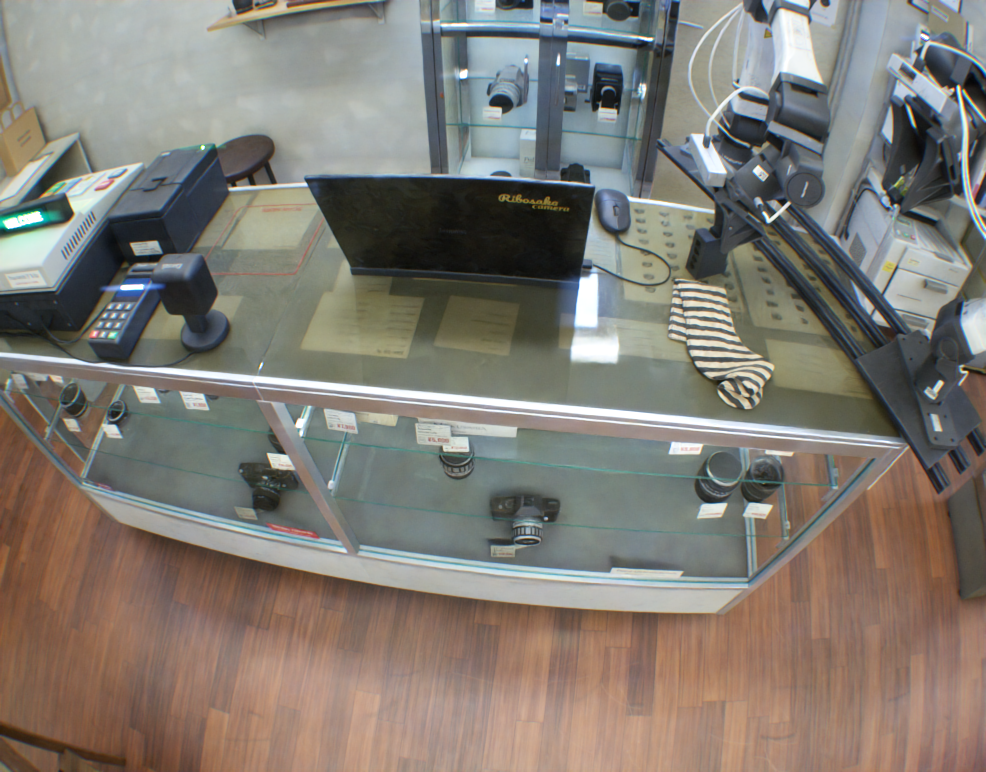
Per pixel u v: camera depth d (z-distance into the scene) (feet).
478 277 2.635
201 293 2.227
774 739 3.914
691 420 2.240
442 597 4.817
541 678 4.401
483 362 2.411
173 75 5.341
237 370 2.397
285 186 3.205
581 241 2.258
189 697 4.106
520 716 4.209
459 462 3.371
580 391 2.328
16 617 4.224
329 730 4.078
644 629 4.623
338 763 3.906
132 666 4.193
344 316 2.567
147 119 5.869
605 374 2.377
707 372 2.345
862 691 4.046
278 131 6.173
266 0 4.256
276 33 5.010
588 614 4.721
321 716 4.147
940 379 2.016
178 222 2.694
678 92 6.058
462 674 4.422
